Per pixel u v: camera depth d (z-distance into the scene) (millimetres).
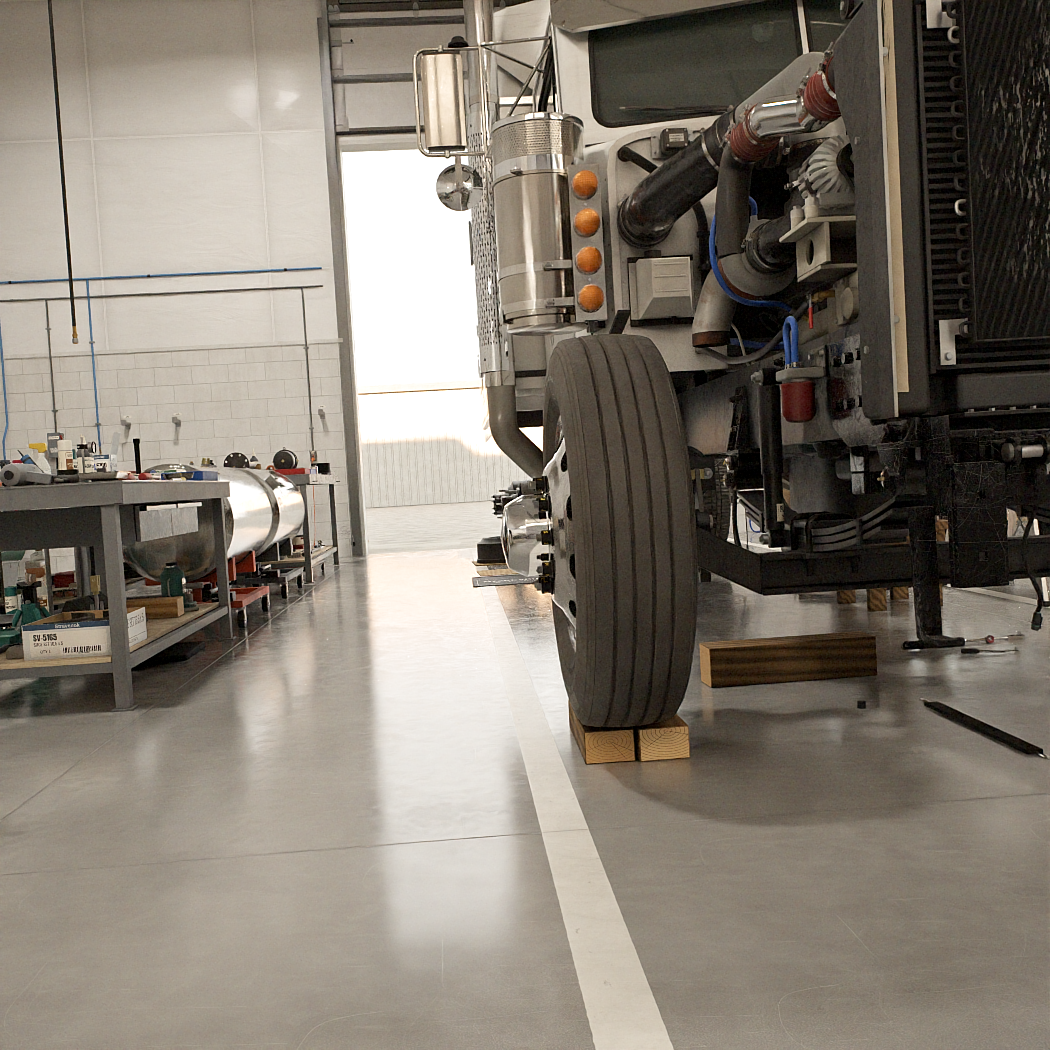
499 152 3926
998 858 2070
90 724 3827
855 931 1786
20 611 5652
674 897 1972
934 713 3262
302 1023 1585
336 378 12389
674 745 2912
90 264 12168
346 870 2211
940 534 5502
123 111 12123
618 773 2809
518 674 4318
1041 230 2274
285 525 8001
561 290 3877
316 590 8481
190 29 12131
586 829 2380
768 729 3184
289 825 2532
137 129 12140
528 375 5744
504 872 2148
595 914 1917
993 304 2274
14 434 12193
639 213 3631
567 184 3881
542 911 1944
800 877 2033
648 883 2047
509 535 2880
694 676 4063
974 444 2380
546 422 3178
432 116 4653
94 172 12130
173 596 5615
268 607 7155
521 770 2893
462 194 4711
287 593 7944
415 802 2657
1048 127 2264
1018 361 2335
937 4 2277
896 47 2291
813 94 2637
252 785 2899
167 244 12212
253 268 12281
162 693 4357
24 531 4409
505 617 6134
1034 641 4385
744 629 5161
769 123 2855
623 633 2514
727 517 9208
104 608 4973
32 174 12090
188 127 12173
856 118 2383
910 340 2319
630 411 2536
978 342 2286
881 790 2536
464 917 1937
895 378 2255
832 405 2763
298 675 4597
